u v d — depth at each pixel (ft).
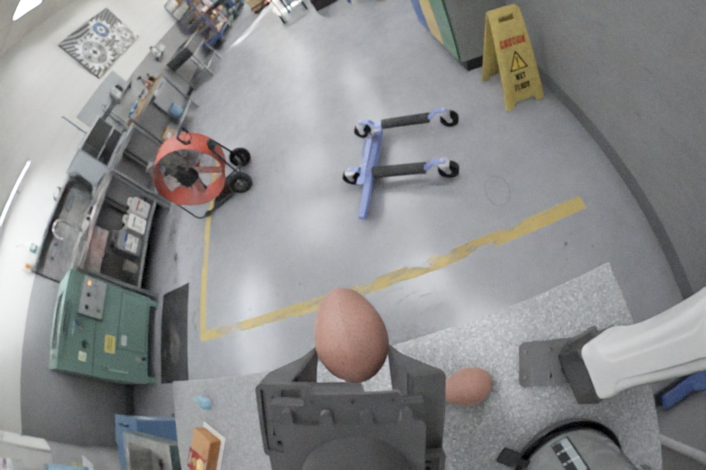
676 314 0.378
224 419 1.812
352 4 10.712
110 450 4.766
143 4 12.186
